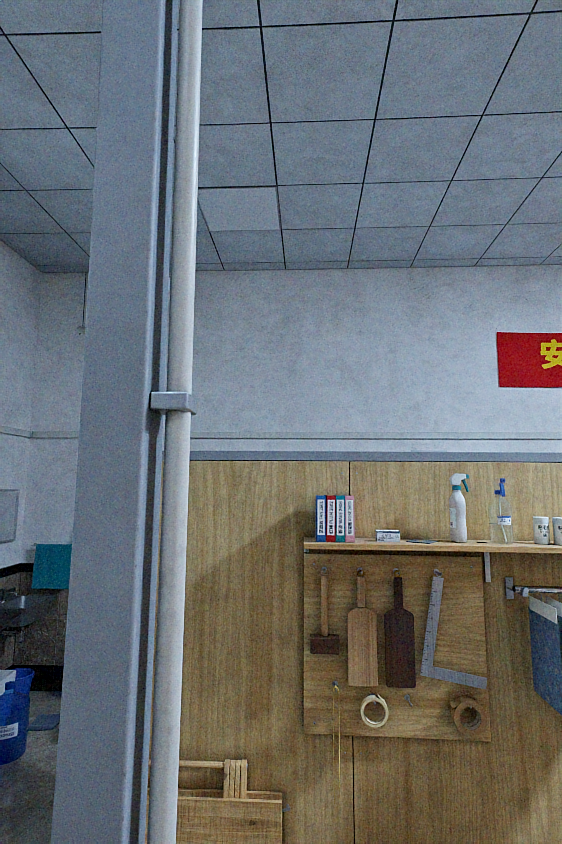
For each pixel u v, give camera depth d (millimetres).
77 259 4658
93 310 378
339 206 3736
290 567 2001
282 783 1899
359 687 1895
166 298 420
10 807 2849
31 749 3454
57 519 4623
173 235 402
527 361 4571
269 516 2032
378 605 1930
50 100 2745
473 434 4500
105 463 362
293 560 2004
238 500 2047
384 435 4540
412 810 1864
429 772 1877
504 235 4157
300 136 2998
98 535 355
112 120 398
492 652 1920
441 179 3405
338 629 1926
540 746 1870
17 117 2875
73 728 339
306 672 1912
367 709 1884
